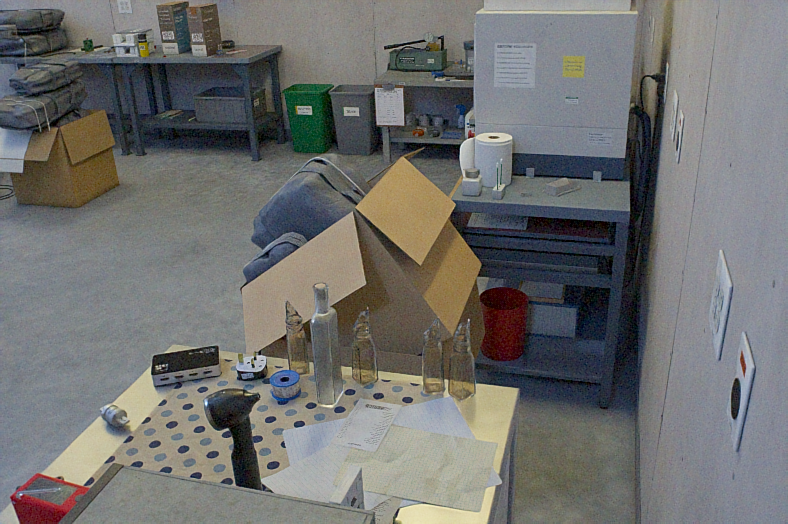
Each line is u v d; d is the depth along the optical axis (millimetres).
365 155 5970
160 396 1240
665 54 2807
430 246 2181
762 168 930
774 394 775
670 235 2064
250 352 2136
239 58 5570
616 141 2671
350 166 2417
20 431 2819
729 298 1070
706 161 1454
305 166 2407
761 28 999
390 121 5517
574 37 2559
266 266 2230
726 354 1070
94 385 3095
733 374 1005
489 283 3557
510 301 3008
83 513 721
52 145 4822
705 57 1588
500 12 2599
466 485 1017
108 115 6764
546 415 2799
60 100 4920
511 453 1236
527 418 2788
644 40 4808
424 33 5767
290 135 6456
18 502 936
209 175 5656
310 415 1177
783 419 730
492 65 2678
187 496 739
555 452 2604
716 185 1301
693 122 1725
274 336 2090
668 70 2571
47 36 6294
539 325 3070
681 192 1868
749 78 1063
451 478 1031
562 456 2583
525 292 3069
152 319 3604
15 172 5124
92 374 3173
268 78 6289
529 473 2511
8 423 2868
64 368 3224
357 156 5954
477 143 2691
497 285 3535
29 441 2761
